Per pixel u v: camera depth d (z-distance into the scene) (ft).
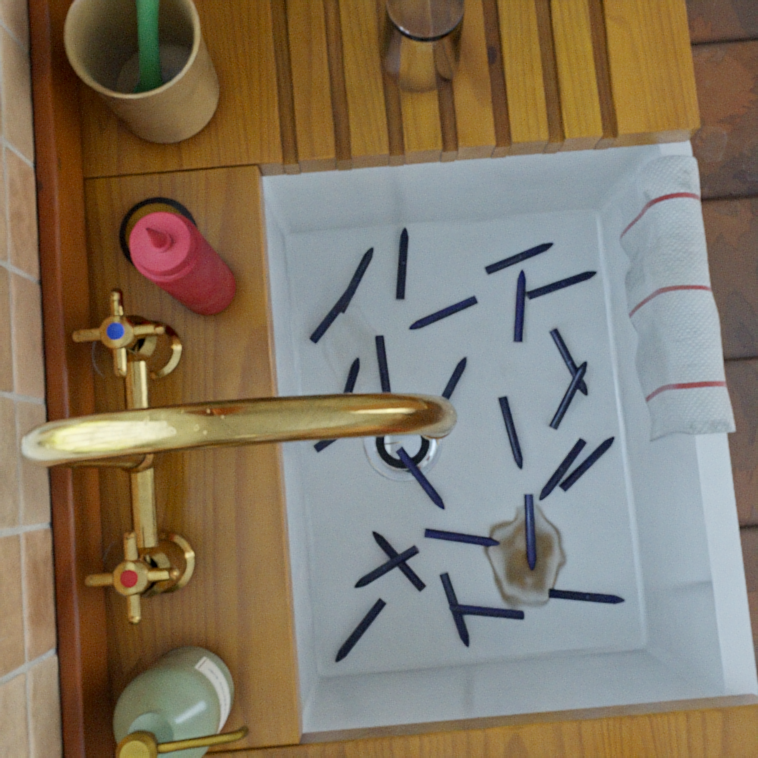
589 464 3.466
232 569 2.606
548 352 3.547
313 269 3.581
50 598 2.338
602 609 3.446
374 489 3.492
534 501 3.488
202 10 2.779
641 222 3.010
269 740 2.557
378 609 3.408
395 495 3.490
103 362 2.667
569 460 3.466
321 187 3.063
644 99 2.751
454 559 3.465
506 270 3.581
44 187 2.469
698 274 2.807
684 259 2.817
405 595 3.451
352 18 2.777
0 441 2.108
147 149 2.734
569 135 2.739
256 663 2.579
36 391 2.361
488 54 2.791
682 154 2.872
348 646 3.394
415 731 2.591
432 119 2.744
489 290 3.572
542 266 3.583
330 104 2.751
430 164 2.928
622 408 3.514
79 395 2.511
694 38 5.723
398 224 3.583
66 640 2.345
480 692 3.015
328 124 2.742
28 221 2.405
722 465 2.771
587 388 3.533
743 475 5.440
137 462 2.294
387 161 2.810
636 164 3.083
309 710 2.944
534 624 3.440
